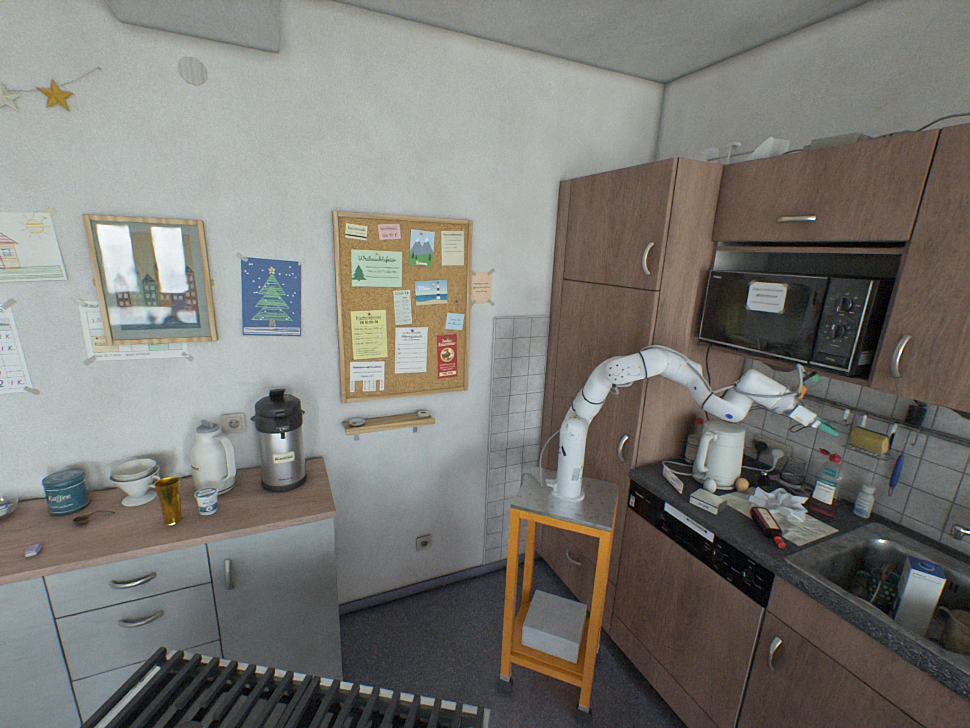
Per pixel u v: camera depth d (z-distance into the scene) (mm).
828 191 1316
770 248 1503
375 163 1775
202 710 920
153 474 1570
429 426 2172
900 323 1187
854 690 1139
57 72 1346
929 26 1339
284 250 1719
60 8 1315
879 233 1213
